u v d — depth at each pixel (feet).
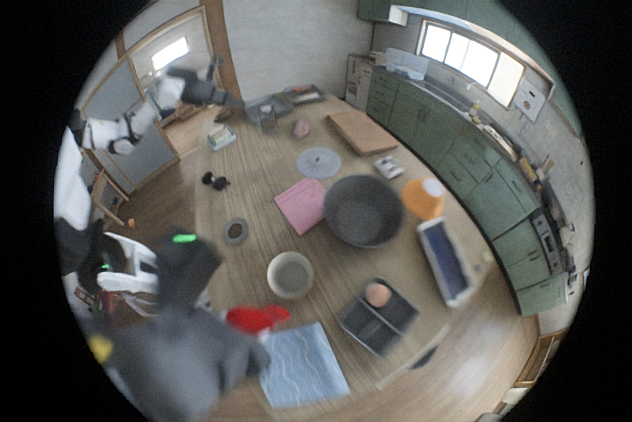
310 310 0.971
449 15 1.354
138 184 4.877
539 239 1.754
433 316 0.904
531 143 1.943
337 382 0.668
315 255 1.170
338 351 0.824
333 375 0.696
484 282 3.311
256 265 1.117
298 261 1.102
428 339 0.814
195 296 0.235
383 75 4.978
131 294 2.447
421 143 5.236
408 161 1.715
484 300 3.011
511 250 2.856
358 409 1.876
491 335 2.304
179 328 0.202
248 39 3.647
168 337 0.174
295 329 0.896
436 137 4.507
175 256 0.208
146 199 4.804
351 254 1.176
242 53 4.058
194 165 5.714
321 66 6.149
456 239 1.221
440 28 2.506
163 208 4.566
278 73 5.610
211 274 0.282
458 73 3.303
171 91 0.688
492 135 2.672
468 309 2.982
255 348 0.384
